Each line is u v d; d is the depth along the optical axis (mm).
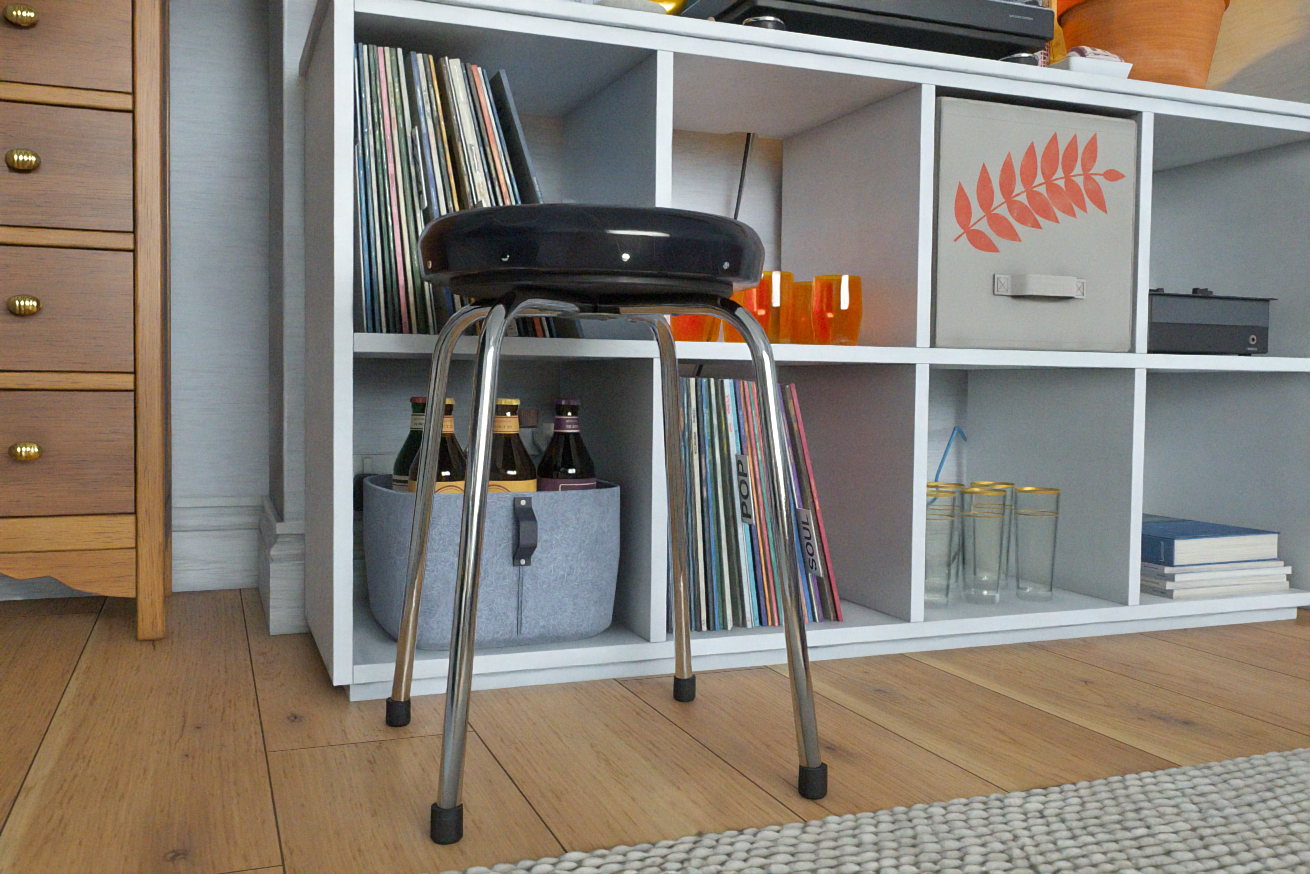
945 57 1453
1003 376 1866
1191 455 1962
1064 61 1566
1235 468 1878
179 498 1877
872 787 1006
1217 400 1911
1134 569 1616
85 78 1472
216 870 820
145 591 1522
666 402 1216
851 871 815
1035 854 843
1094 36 1726
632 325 1403
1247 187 1855
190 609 1737
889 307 1526
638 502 1385
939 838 878
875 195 1557
